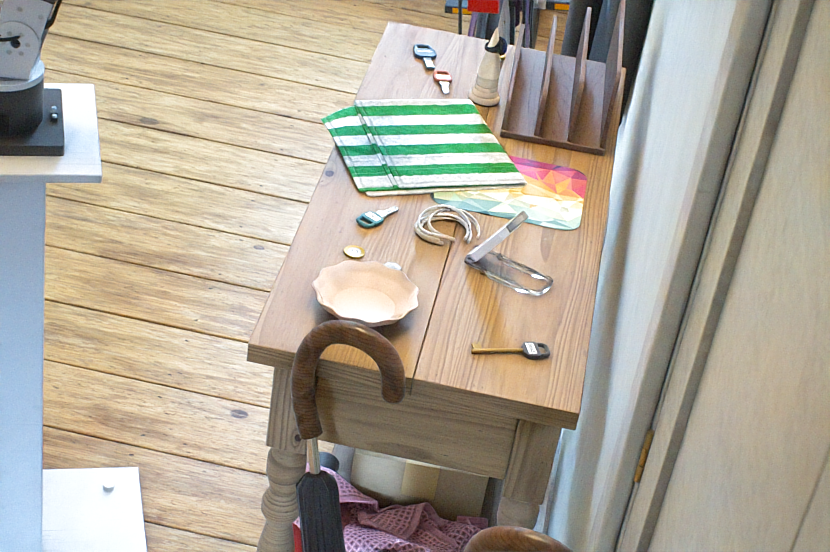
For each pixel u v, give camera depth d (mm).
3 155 1943
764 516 690
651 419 1213
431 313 1759
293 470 1785
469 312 1761
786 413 736
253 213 3328
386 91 2144
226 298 3075
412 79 2182
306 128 3640
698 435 1020
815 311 719
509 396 1651
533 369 1693
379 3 4224
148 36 3897
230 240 3236
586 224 1942
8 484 2272
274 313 1710
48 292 3012
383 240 1852
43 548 2463
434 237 1856
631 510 1255
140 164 3421
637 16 2552
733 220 1010
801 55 922
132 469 2636
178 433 2743
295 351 1662
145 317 2991
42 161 1945
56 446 2673
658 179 1674
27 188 2000
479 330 1736
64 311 2973
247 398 2844
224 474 2677
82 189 3312
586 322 1776
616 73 2027
